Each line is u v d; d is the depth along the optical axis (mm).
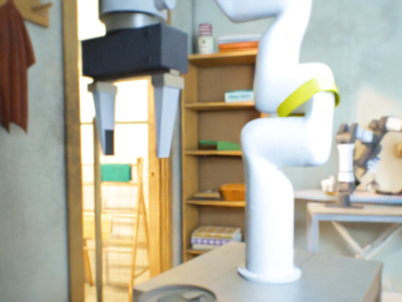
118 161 3163
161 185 2459
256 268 762
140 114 3093
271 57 773
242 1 780
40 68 1386
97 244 1288
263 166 752
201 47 2593
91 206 3259
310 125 700
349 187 2102
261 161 752
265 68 774
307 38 2698
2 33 1134
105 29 420
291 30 777
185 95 2671
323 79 712
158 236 2470
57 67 1473
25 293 1328
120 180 2839
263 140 740
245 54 2502
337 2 2630
